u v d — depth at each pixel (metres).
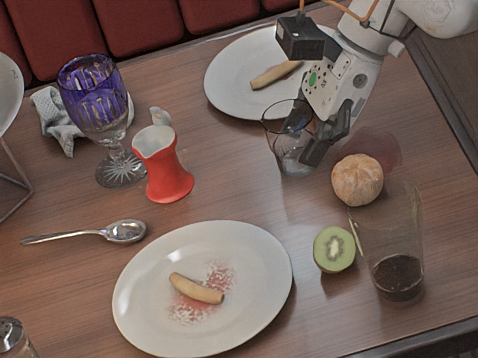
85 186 1.729
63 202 1.713
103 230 1.630
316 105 1.591
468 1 1.468
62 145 1.787
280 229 1.576
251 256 1.535
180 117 1.799
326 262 1.473
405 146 1.643
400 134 1.663
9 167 1.800
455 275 1.452
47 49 2.400
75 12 2.366
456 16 1.465
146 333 1.471
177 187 1.658
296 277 1.507
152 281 1.543
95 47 2.418
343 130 1.550
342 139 1.682
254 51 1.864
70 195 1.721
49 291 1.585
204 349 1.428
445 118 1.670
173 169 1.645
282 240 1.560
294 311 1.466
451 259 1.472
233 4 2.418
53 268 1.616
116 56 2.446
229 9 2.422
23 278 1.614
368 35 1.536
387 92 1.737
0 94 1.640
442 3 1.468
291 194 1.621
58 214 1.696
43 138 1.835
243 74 1.830
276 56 1.846
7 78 1.663
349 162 1.555
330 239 1.486
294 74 1.803
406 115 1.690
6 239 1.681
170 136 1.649
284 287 1.473
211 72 1.835
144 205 1.670
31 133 1.851
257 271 1.516
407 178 1.595
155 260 1.564
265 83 1.786
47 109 1.805
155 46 2.444
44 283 1.598
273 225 1.585
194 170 1.702
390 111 1.704
